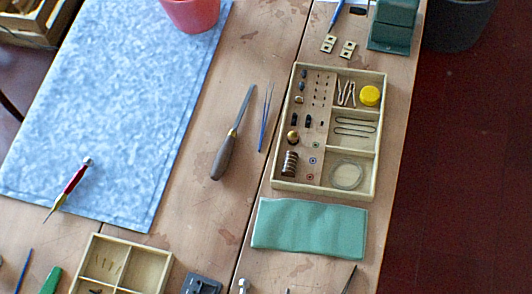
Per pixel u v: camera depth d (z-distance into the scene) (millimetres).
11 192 811
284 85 867
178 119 848
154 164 818
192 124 847
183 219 782
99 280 747
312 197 785
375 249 747
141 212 786
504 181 1604
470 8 1590
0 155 1746
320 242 749
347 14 920
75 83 890
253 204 794
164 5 847
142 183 806
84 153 833
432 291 1482
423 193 1605
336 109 827
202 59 893
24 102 1829
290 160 782
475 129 1683
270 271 743
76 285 736
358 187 784
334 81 851
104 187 807
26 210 803
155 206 789
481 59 1791
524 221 1548
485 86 1746
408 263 1520
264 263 748
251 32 916
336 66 877
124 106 864
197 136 838
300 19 921
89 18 944
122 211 789
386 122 829
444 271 1503
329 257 746
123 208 790
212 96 867
